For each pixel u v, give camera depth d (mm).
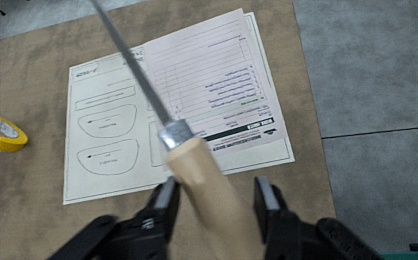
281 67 401
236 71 417
